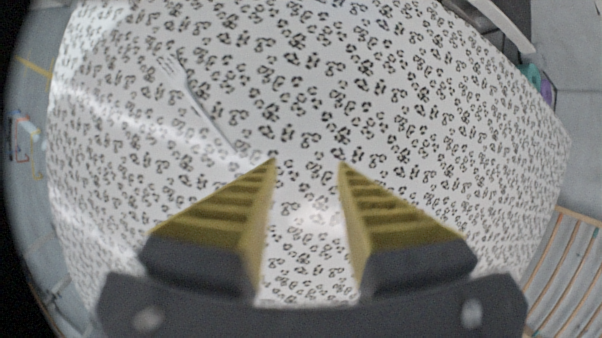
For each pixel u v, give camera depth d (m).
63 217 0.172
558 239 0.898
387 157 0.399
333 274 0.405
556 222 0.888
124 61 0.228
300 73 0.335
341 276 0.411
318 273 0.395
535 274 0.882
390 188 0.410
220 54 0.292
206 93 0.295
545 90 0.785
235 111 0.314
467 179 0.468
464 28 0.412
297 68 0.333
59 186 0.169
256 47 0.308
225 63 0.297
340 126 0.366
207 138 0.306
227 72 0.301
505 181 0.520
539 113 0.544
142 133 0.264
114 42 0.209
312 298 0.401
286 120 0.340
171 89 0.274
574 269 0.690
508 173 0.520
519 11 0.501
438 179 0.441
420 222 0.087
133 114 0.253
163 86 0.268
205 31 0.276
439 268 0.057
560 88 1.100
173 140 0.287
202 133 0.302
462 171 0.459
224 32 0.287
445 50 0.404
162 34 0.249
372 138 0.385
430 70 0.400
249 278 0.056
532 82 0.744
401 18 0.368
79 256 0.192
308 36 0.329
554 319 0.631
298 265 0.381
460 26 0.408
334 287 0.411
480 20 0.961
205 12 0.269
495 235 0.550
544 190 0.627
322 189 0.373
